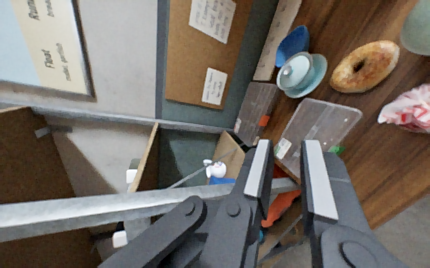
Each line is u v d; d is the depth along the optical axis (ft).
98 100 1.461
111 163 1.897
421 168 0.607
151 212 0.677
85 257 2.330
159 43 1.394
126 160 1.956
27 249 1.299
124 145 1.828
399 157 0.667
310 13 1.184
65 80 1.266
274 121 1.492
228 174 1.846
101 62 1.311
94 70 1.323
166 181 2.467
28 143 1.226
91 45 1.227
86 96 1.371
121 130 1.712
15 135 1.117
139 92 1.562
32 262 1.361
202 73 1.682
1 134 1.023
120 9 1.176
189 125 1.898
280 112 1.420
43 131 1.352
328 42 1.024
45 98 1.302
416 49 0.524
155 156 1.643
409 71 0.660
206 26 1.443
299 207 1.873
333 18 1.004
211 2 1.354
